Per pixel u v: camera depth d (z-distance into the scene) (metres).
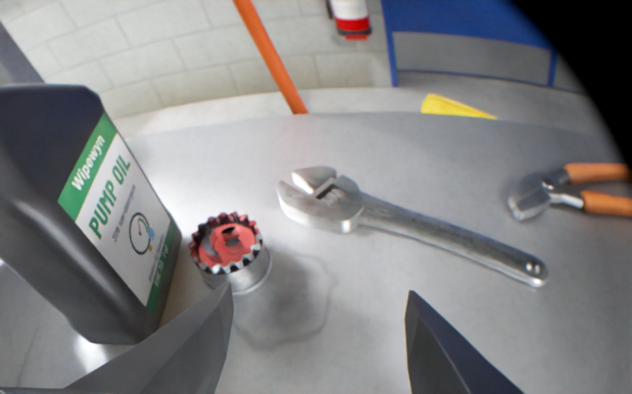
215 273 0.276
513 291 0.215
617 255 0.182
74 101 0.198
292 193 0.293
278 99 1.754
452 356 0.078
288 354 0.261
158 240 0.287
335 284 0.268
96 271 0.232
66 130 0.195
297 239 0.293
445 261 0.243
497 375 0.070
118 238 0.243
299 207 0.286
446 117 0.289
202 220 0.334
